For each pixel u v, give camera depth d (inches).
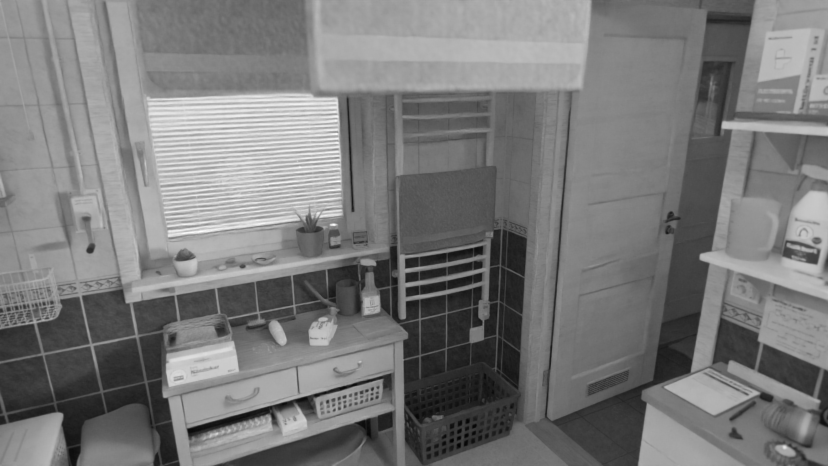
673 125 97.64
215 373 68.12
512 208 96.89
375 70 29.12
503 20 31.84
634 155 94.51
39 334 70.70
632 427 101.45
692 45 93.85
